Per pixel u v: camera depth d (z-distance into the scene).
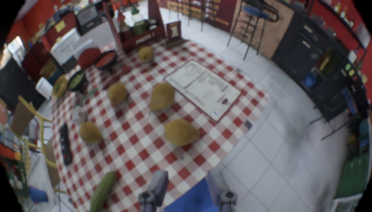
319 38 0.666
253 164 0.904
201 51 0.463
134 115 0.325
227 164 0.918
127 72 0.408
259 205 0.705
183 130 0.246
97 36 0.617
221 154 0.277
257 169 0.879
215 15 1.812
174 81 0.382
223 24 1.835
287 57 1.277
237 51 1.648
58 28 0.934
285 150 0.939
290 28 0.968
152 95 0.298
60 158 0.234
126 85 0.378
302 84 1.293
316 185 0.653
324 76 0.882
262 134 1.037
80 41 0.538
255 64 1.521
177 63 0.425
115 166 0.254
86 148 0.268
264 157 0.927
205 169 0.260
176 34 0.453
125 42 0.417
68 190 0.185
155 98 0.294
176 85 0.374
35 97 0.953
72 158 0.244
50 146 0.376
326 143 0.898
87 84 0.388
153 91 0.297
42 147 0.220
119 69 0.419
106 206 0.193
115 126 0.307
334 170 0.650
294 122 1.086
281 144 0.975
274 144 0.981
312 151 0.886
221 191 0.070
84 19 1.118
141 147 0.283
